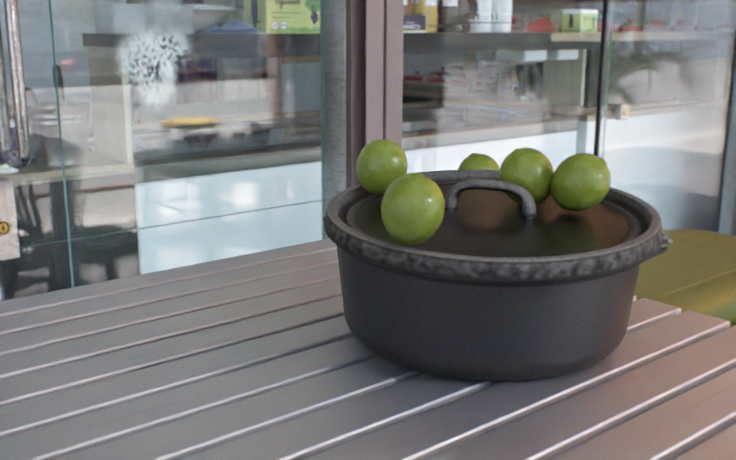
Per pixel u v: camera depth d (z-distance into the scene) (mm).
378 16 1823
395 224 656
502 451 626
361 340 798
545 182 778
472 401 710
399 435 650
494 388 735
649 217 754
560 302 710
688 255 2258
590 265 648
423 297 720
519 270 637
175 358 805
